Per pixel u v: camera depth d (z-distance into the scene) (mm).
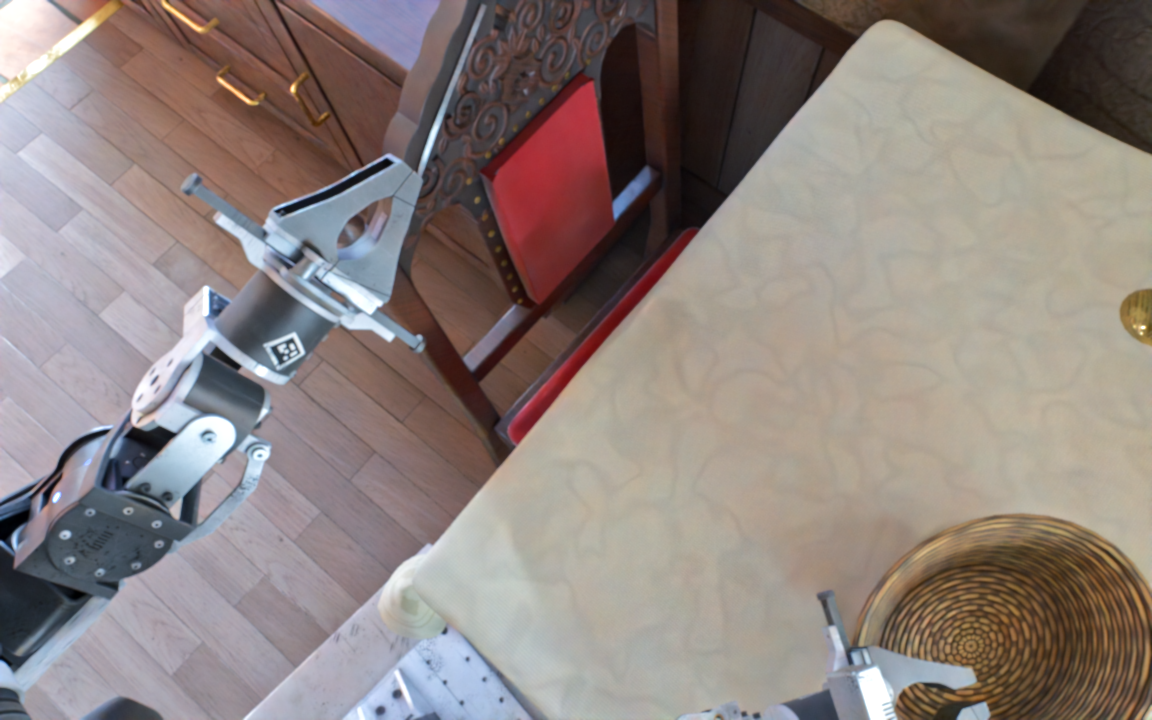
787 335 810
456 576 741
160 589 1502
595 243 1016
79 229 1760
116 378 1643
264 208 1757
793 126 881
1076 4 874
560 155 835
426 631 861
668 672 712
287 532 1524
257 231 497
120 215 1767
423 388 1604
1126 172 845
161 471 494
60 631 522
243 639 1465
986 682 695
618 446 781
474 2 641
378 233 531
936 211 847
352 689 983
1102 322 799
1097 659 676
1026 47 946
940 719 611
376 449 1567
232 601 1488
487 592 738
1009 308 808
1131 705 637
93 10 1952
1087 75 926
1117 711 640
